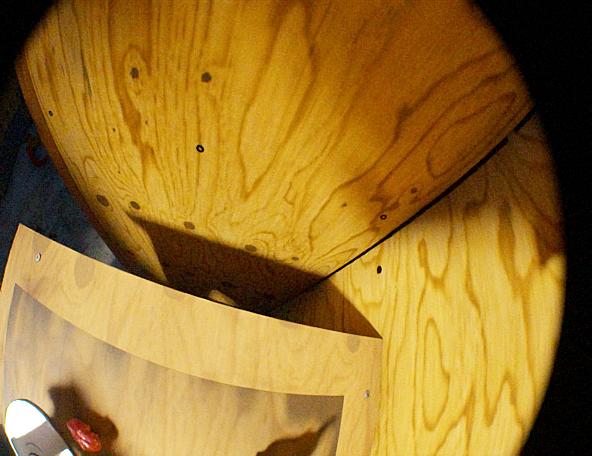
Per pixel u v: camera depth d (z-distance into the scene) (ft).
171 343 0.456
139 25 0.241
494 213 0.289
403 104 0.324
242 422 0.446
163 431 0.382
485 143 0.275
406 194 0.533
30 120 2.917
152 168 0.635
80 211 3.154
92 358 0.374
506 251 0.247
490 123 0.227
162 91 0.394
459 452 0.224
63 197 3.063
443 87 0.245
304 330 0.565
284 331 0.548
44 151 3.054
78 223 3.083
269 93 0.391
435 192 0.484
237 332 0.512
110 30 0.227
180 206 0.811
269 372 0.504
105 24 0.209
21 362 0.260
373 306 0.737
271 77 0.358
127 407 0.371
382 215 0.639
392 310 0.633
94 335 0.393
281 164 0.562
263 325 0.537
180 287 1.961
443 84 0.240
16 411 0.185
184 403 0.422
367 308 0.769
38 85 0.249
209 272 1.421
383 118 0.371
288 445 0.454
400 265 0.639
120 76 0.340
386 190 0.547
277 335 0.539
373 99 0.343
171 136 0.517
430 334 0.454
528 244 0.178
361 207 0.637
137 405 0.382
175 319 0.476
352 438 0.502
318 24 0.247
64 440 0.256
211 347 0.483
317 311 1.171
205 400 0.438
